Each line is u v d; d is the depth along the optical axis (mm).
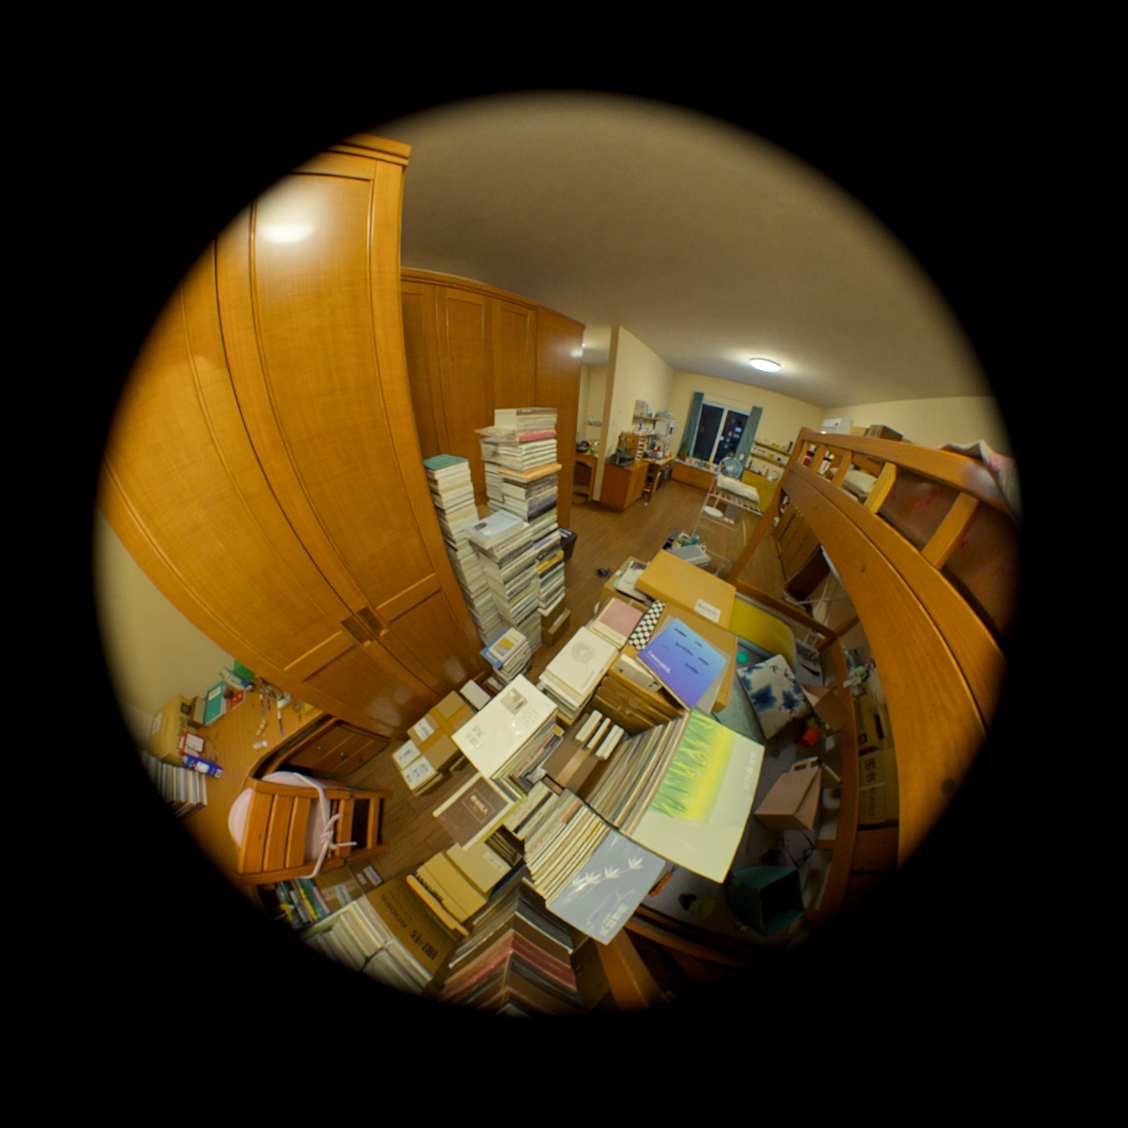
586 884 175
